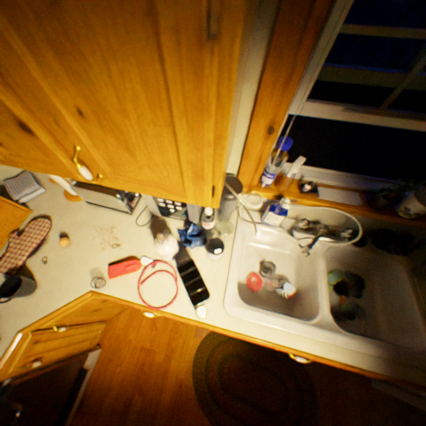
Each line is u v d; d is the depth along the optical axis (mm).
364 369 683
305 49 405
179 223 993
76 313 943
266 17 386
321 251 896
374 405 1272
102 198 910
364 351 700
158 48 201
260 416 1246
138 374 1367
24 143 444
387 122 572
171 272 865
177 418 1251
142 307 794
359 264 1014
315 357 702
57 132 396
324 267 857
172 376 1360
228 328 751
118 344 1460
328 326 741
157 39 194
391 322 855
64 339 1026
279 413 1252
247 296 963
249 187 853
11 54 244
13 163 537
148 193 496
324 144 747
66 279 854
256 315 763
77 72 253
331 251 972
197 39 183
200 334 1487
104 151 394
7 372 745
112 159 413
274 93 491
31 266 886
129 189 502
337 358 700
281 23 374
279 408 1264
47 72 264
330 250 964
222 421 1235
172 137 313
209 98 237
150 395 1309
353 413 1254
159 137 321
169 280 847
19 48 238
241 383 1331
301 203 836
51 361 981
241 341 1455
